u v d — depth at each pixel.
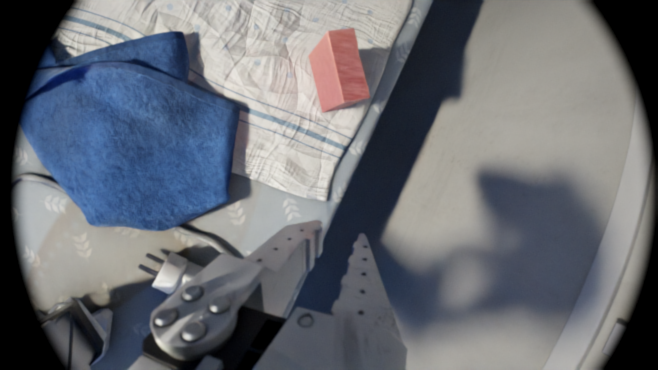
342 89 0.232
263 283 0.091
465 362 0.238
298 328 0.072
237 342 0.071
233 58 0.263
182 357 0.064
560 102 0.256
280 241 0.122
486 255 0.269
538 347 0.189
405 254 0.385
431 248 0.344
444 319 0.281
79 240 0.244
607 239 0.167
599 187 0.195
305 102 0.290
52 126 0.211
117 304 0.261
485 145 0.332
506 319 0.223
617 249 0.158
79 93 0.216
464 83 0.424
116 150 0.224
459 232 0.314
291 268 0.115
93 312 0.254
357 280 0.101
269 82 0.277
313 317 0.076
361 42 0.299
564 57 0.267
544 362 0.180
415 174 0.446
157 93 0.232
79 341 0.192
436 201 0.373
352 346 0.068
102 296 0.256
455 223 0.326
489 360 0.219
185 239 0.275
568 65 0.259
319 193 0.305
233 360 0.067
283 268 0.106
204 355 0.066
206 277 0.083
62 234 0.239
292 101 0.287
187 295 0.074
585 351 0.150
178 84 0.239
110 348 0.263
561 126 0.246
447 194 0.359
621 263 0.152
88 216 0.223
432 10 0.674
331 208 0.315
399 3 0.305
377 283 0.100
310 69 0.288
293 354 0.065
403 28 0.314
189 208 0.256
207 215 0.278
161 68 0.231
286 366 0.062
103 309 0.252
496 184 0.294
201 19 0.252
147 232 0.263
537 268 0.218
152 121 0.236
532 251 0.228
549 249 0.215
